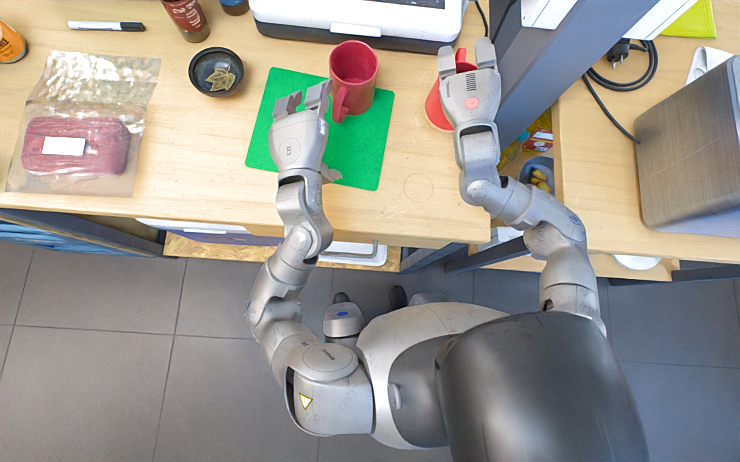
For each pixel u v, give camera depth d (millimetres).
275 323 469
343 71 647
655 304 1565
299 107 655
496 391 191
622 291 1566
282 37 670
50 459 1289
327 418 360
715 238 663
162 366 1376
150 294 1426
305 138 469
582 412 179
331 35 657
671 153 593
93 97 634
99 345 1376
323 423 362
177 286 1440
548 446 175
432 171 651
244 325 1428
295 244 463
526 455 177
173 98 644
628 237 651
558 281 446
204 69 639
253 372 1395
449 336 375
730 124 503
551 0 465
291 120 484
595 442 174
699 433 1467
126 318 1402
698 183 543
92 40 656
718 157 516
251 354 1408
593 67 721
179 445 1326
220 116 643
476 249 1248
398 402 335
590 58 553
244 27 683
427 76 690
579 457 172
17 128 613
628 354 1512
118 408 1337
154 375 1368
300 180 506
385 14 620
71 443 1303
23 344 1358
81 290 1411
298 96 551
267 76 666
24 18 655
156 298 1425
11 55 618
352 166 639
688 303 1576
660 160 613
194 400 1360
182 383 1369
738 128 493
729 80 509
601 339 209
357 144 648
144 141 624
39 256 1426
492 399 191
